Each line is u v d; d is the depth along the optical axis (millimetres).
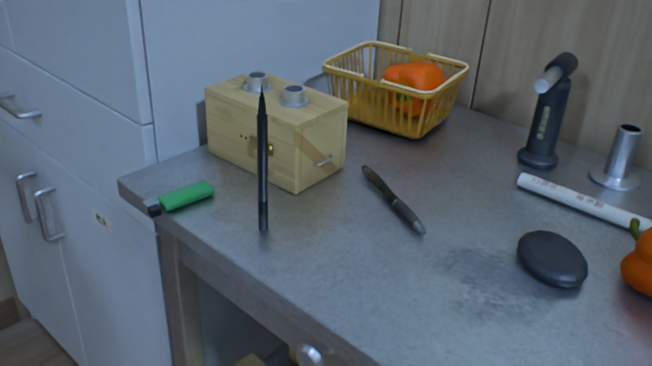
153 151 755
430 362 477
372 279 562
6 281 1460
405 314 523
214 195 676
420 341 497
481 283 564
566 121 832
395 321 515
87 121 831
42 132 966
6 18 900
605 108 789
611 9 741
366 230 630
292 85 692
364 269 574
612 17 744
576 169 765
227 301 978
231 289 677
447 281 564
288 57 866
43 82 889
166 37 703
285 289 545
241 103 684
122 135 771
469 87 919
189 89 757
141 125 734
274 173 693
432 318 521
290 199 676
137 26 672
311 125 659
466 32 889
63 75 831
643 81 745
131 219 846
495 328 513
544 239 593
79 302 1154
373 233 626
